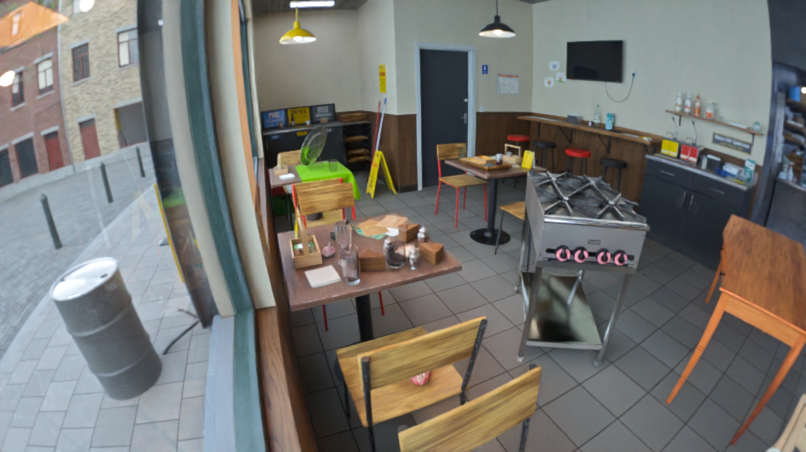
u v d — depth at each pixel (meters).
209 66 0.770
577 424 1.369
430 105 4.570
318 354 1.937
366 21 4.759
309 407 1.565
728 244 1.380
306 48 5.042
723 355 1.528
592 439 1.273
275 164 5.067
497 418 0.711
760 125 1.965
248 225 0.988
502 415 0.717
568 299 2.059
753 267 1.133
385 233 1.692
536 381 0.740
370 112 5.344
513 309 2.278
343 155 5.447
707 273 2.443
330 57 5.253
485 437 0.714
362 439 1.401
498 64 4.626
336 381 1.741
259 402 0.695
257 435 0.610
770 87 1.727
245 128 1.076
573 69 4.048
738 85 2.077
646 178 3.053
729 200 2.180
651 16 2.758
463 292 2.506
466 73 4.580
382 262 1.353
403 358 0.875
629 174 3.726
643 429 1.248
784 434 0.373
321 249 1.552
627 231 1.341
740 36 1.843
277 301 1.299
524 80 4.897
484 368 1.793
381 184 5.278
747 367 1.365
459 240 3.336
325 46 5.145
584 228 1.396
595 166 4.227
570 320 1.863
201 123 0.781
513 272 2.735
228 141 0.875
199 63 0.719
